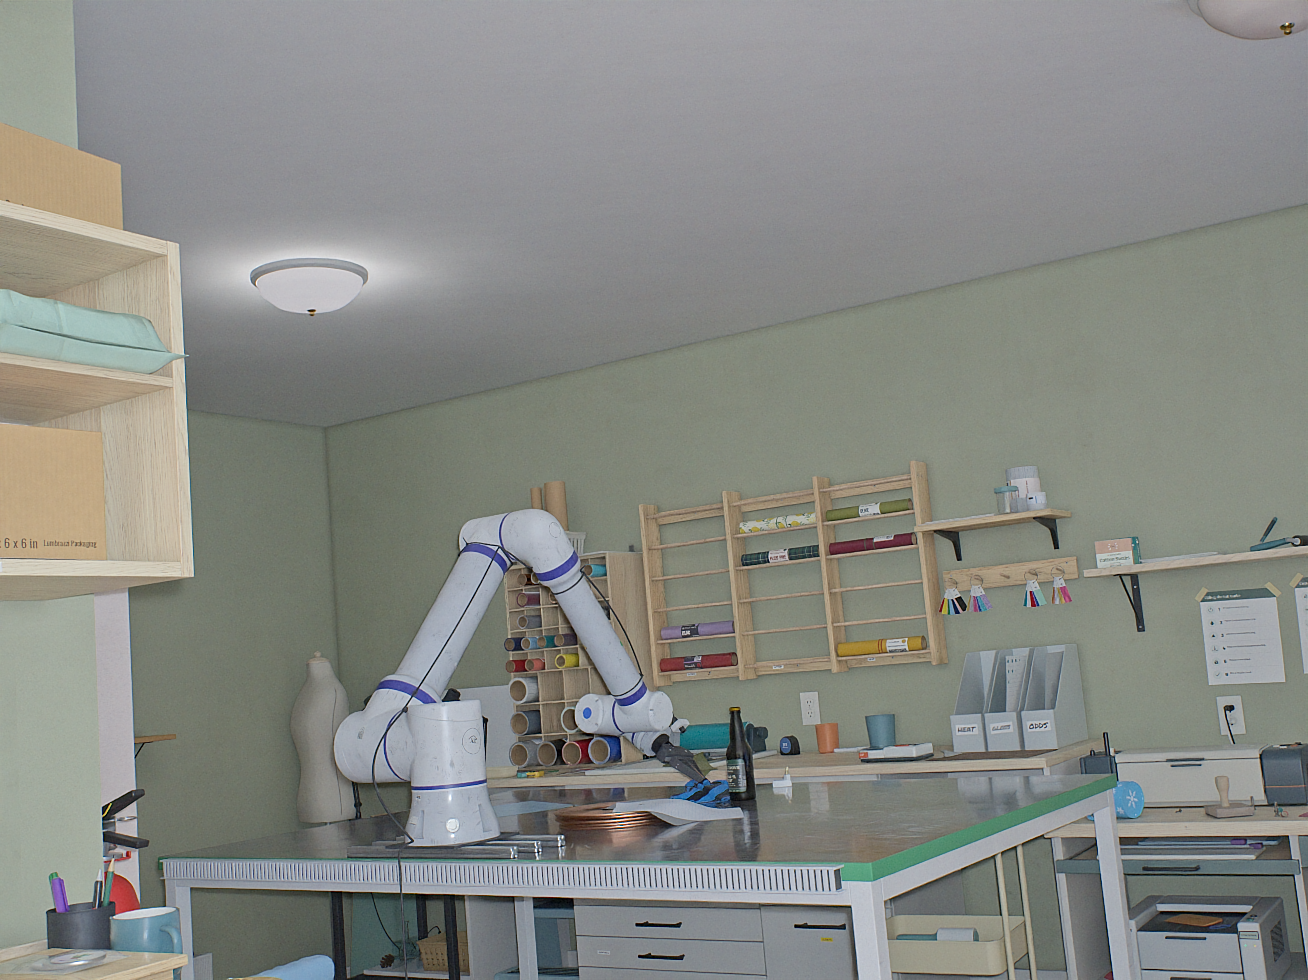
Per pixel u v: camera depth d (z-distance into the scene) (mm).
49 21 2010
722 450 5236
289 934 5791
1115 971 3292
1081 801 3173
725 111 3106
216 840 5552
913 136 3359
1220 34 2926
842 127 3262
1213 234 4338
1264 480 4216
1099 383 4499
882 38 2803
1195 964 3564
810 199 3759
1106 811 3324
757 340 5184
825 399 5019
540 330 4926
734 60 2846
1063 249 4470
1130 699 4388
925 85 3058
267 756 5825
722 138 3265
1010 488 4418
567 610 3441
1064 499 4537
